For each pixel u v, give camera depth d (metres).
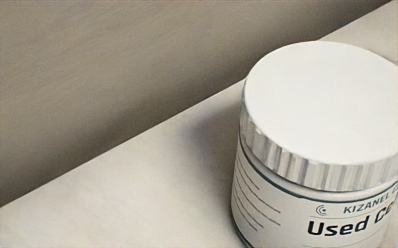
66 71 0.402
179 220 0.408
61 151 0.437
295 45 0.379
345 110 0.348
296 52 0.375
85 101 0.425
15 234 0.396
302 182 0.339
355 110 0.349
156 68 0.448
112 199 0.415
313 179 0.334
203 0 0.440
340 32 0.525
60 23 0.379
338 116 0.345
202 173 0.431
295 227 0.360
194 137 0.450
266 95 0.353
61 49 0.390
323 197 0.342
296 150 0.330
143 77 0.446
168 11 0.426
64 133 0.429
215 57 0.480
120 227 0.403
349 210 0.348
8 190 0.427
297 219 0.356
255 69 0.365
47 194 0.415
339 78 0.363
